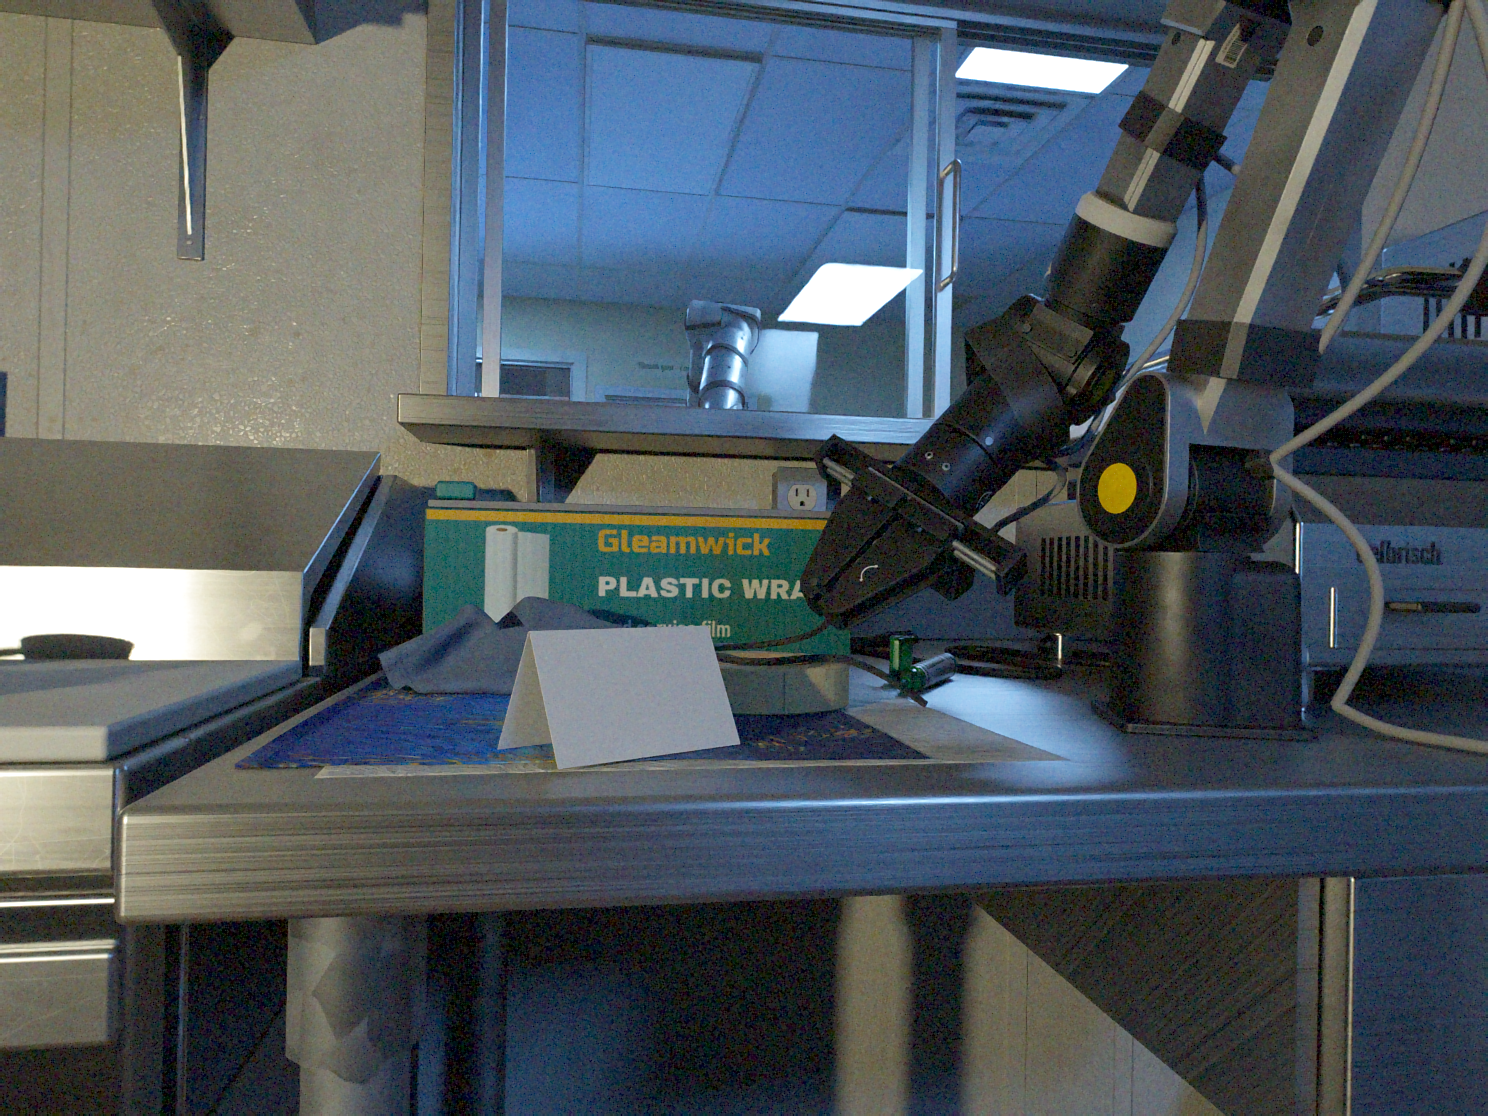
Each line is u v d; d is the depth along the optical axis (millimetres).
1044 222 4665
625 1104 1087
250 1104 483
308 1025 352
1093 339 568
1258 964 425
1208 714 481
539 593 728
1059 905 598
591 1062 1080
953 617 1120
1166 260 4645
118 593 592
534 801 322
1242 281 456
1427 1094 395
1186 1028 473
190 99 997
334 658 634
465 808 316
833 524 578
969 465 559
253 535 655
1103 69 3214
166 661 557
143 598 594
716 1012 1105
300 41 1024
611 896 324
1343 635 533
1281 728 473
